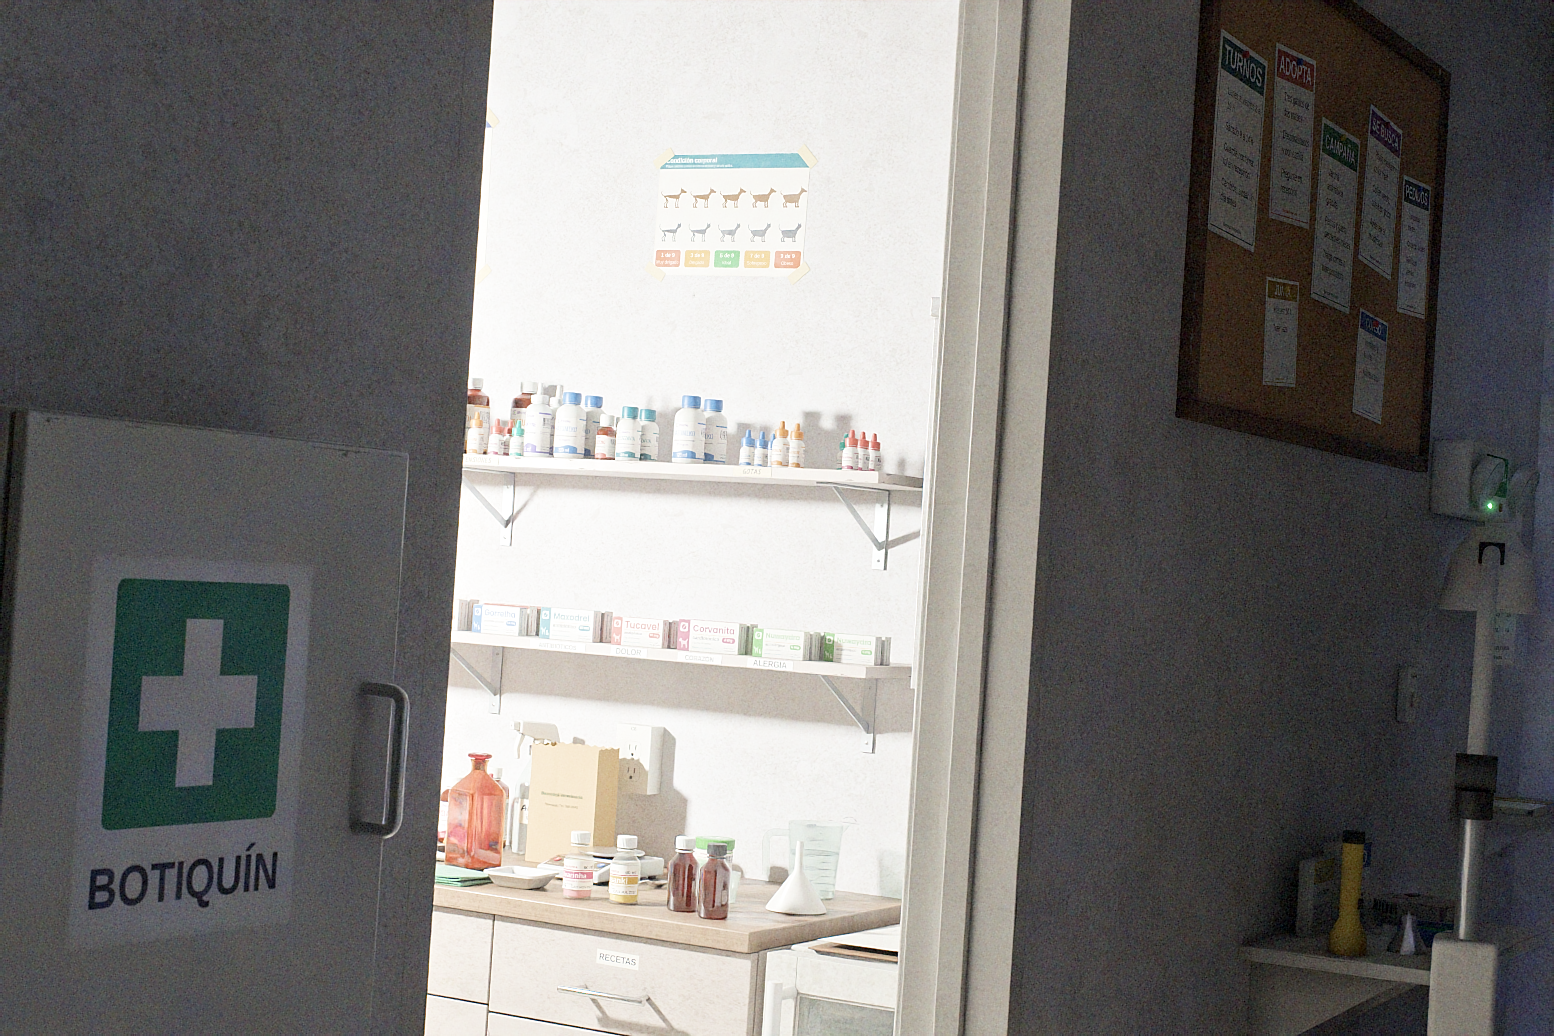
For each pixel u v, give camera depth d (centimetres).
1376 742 357.8
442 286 169.7
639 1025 374.5
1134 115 271.5
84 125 141.3
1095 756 270.1
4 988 124.2
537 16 459.6
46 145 138.9
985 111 260.2
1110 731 273.4
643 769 435.1
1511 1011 428.4
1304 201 317.3
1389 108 346.4
